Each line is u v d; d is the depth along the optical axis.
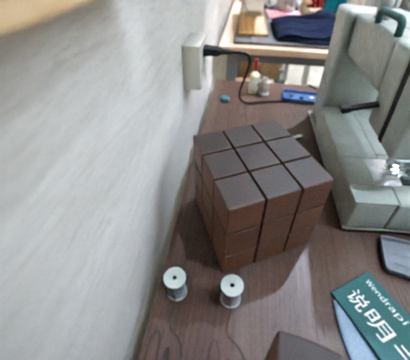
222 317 0.339
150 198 0.375
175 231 0.445
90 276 0.220
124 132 0.271
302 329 0.327
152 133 0.359
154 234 0.410
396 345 0.319
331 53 0.607
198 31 0.631
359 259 0.405
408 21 0.456
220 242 0.366
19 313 0.151
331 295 0.361
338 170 0.489
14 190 0.135
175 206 0.545
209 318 0.337
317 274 0.387
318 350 0.193
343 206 0.449
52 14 0.089
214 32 0.937
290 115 0.747
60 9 0.092
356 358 0.309
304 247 0.425
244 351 0.308
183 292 0.352
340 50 0.563
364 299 0.351
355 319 0.332
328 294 0.362
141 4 0.284
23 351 0.162
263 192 0.324
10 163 0.131
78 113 0.190
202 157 0.375
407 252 0.411
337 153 0.504
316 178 0.344
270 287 0.373
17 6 0.075
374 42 0.431
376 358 0.313
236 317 0.339
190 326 0.328
